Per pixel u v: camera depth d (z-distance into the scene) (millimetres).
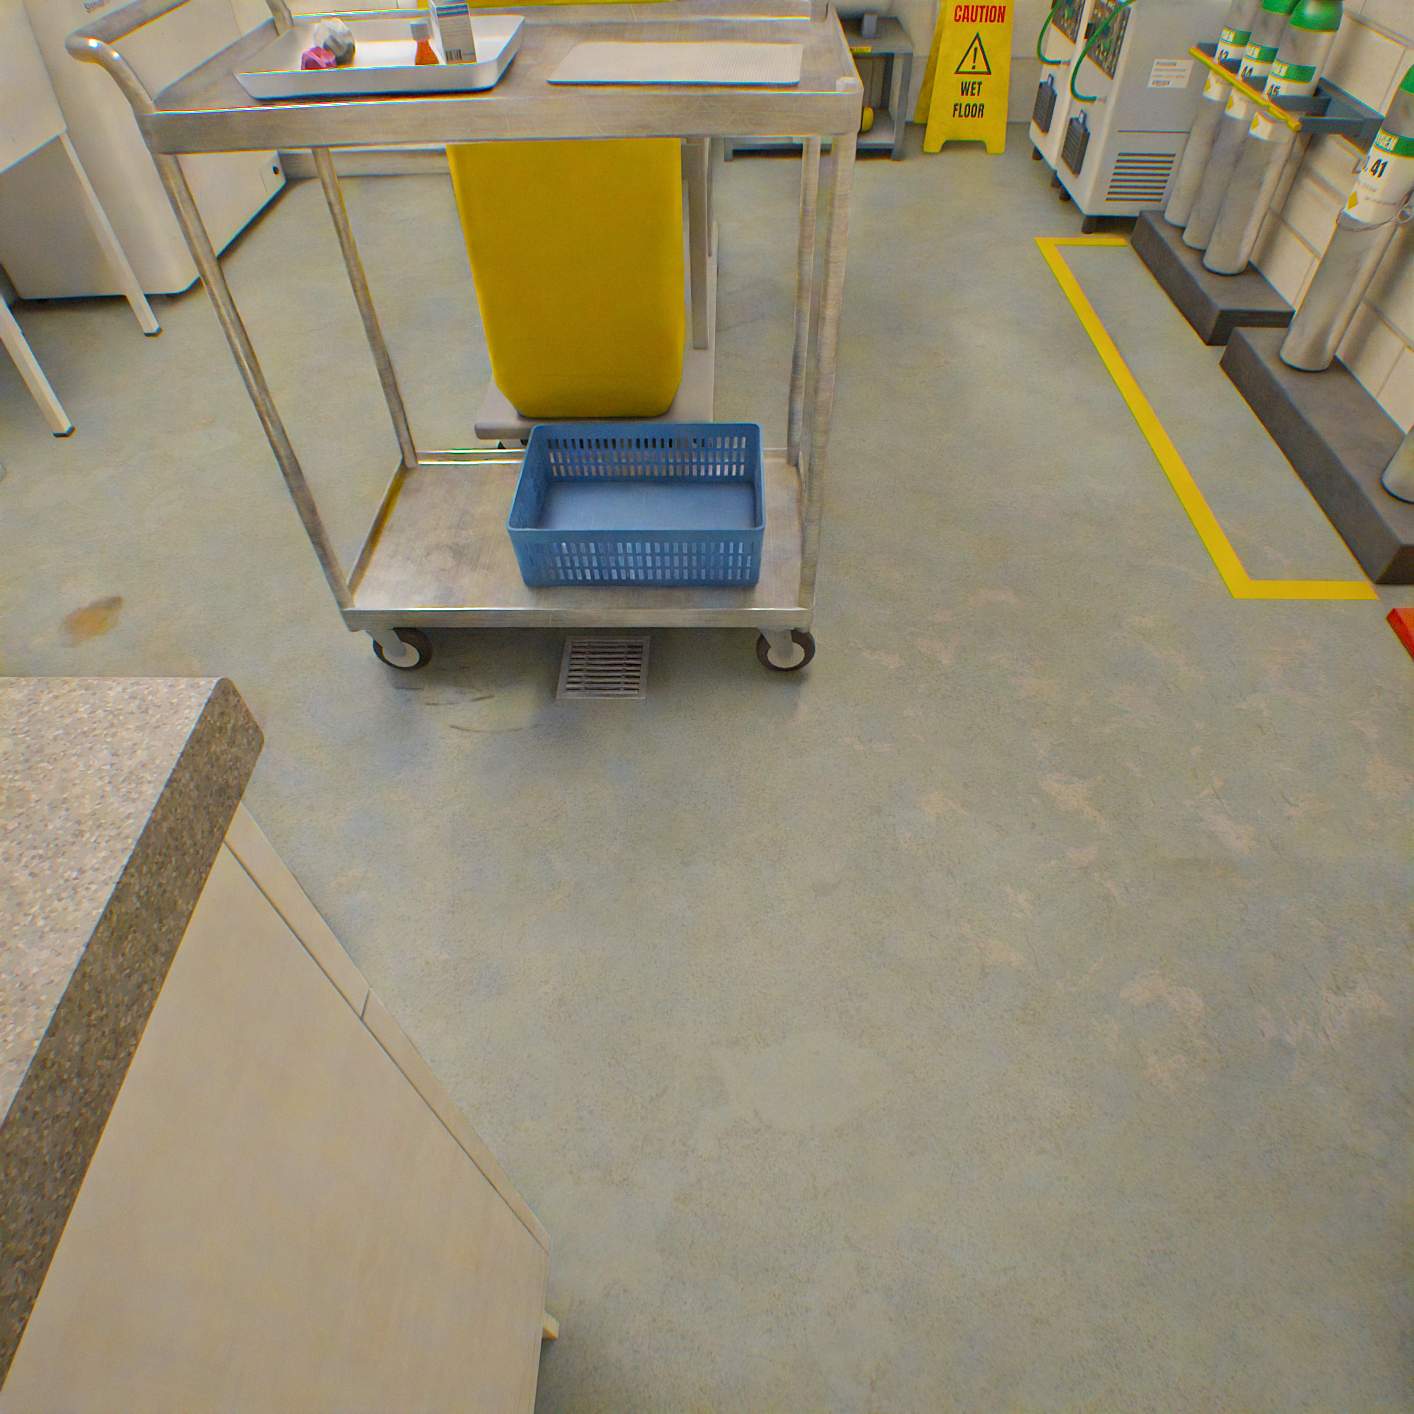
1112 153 2574
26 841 265
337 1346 398
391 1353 463
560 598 1462
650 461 1633
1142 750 1427
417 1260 505
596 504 1622
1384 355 1922
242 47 1103
